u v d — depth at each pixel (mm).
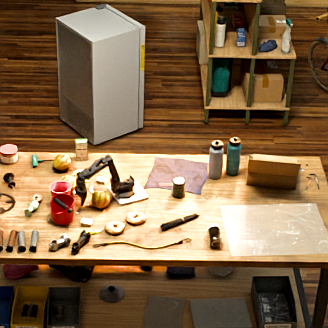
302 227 4262
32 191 4441
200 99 7041
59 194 4241
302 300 4775
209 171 4568
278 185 4525
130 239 4141
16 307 4596
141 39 6193
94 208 4337
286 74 7453
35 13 8338
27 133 6522
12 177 4491
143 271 4901
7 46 7729
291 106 6993
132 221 4220
